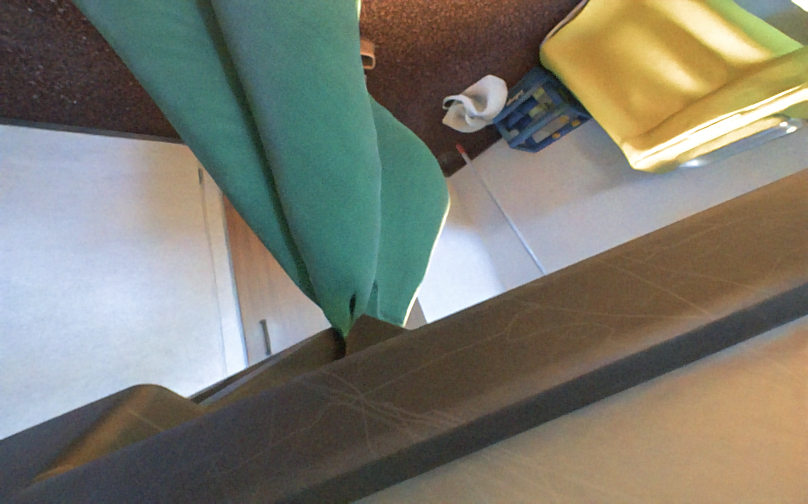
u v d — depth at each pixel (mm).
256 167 79
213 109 81
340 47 72
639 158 767
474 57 967
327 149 66
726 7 610
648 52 737
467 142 1518
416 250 94
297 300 947
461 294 1370
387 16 768
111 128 938
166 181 945
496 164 1512
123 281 764
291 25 69
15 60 683
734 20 602
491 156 1533
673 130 698
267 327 864
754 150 792
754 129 639
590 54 858
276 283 942
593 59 854
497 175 1515
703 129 654
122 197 860
